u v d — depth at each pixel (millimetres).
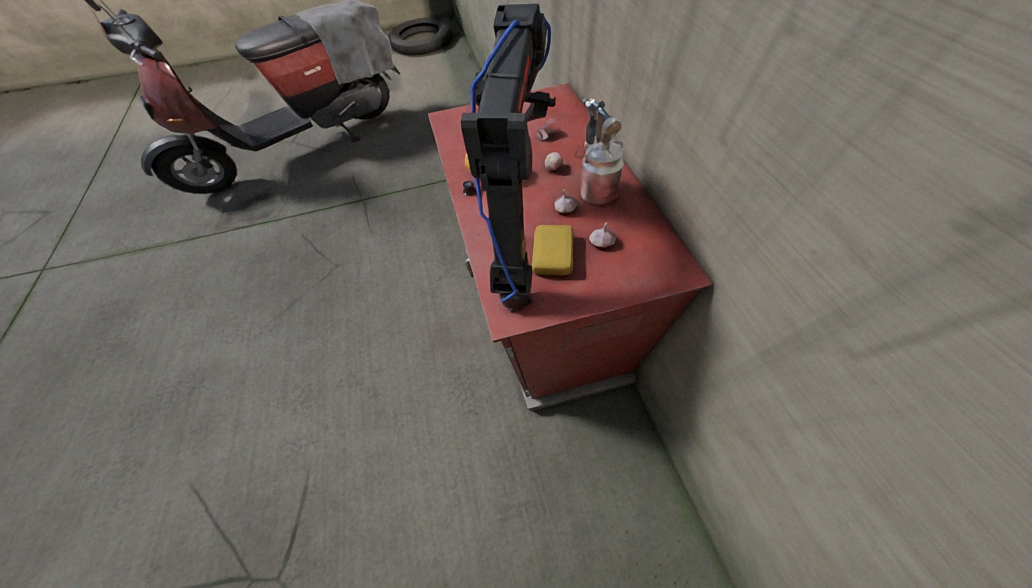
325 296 2107
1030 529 415
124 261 2400
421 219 2363
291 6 3602
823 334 568
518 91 510
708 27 599
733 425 923
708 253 792
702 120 678
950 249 388
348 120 2776
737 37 551
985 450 424
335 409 1747
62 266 2426
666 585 1307
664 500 1435
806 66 467
